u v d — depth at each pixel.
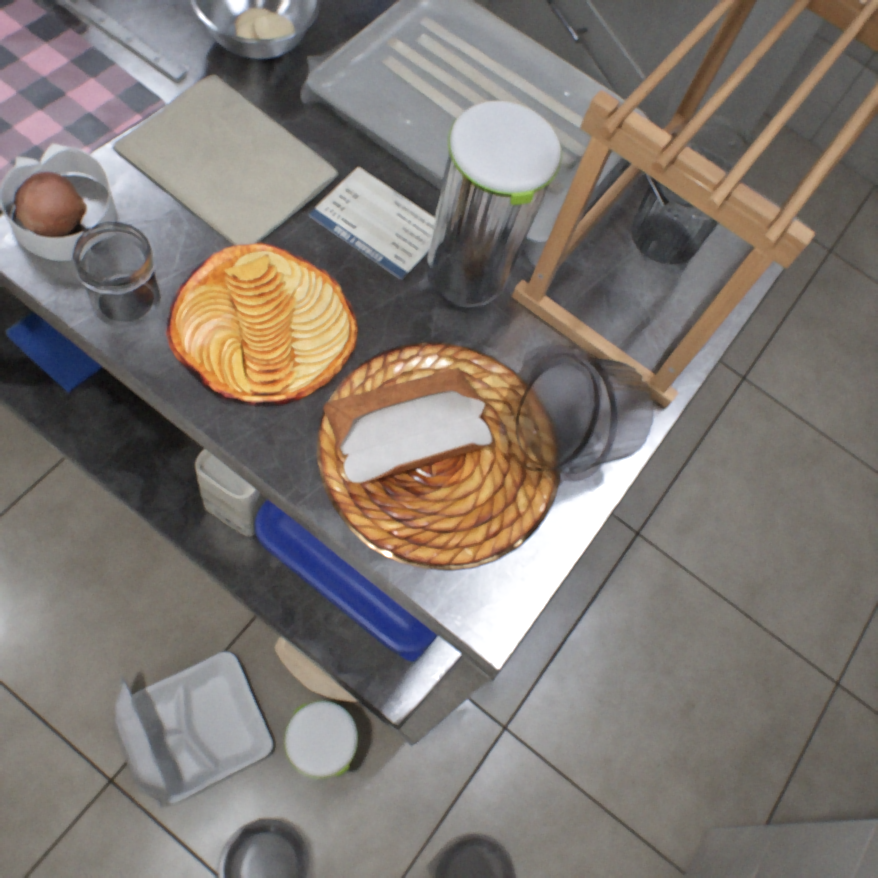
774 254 0.839
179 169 1.139
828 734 1.866
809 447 2.158
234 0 1.264
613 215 1.230
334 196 1.166
